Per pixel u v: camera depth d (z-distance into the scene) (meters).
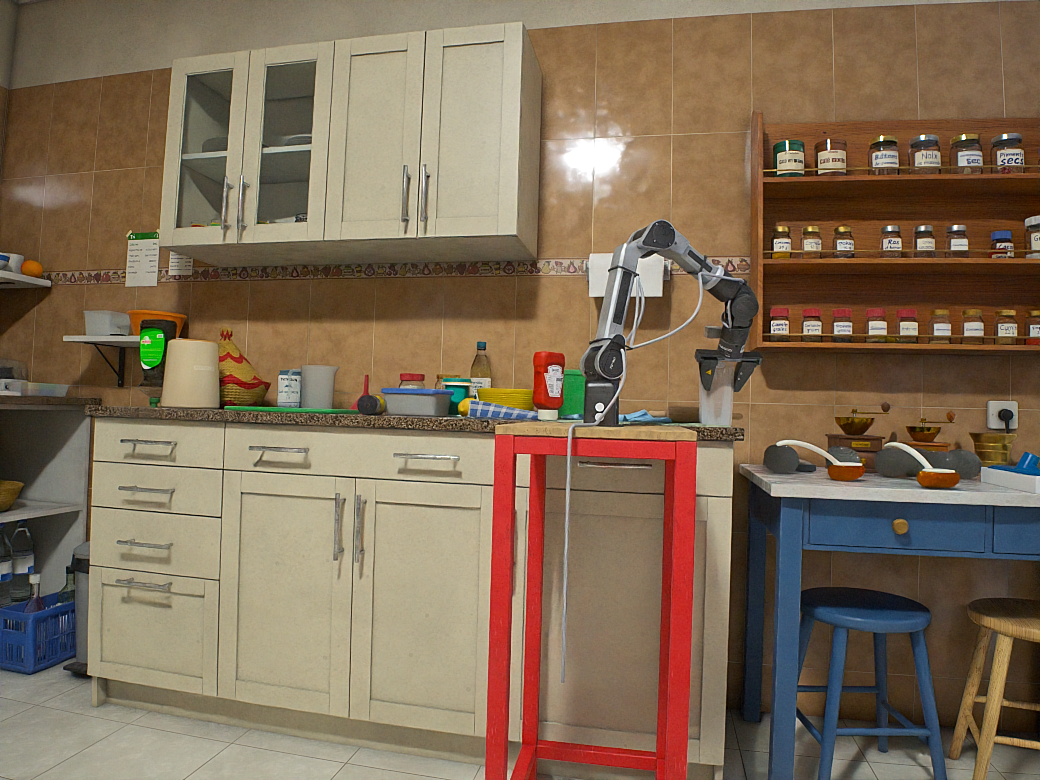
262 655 1.745
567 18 2.222
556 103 2.216
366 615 1.681
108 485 1.858
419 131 1.966
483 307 2.236
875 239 1.986
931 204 1.957
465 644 1.634
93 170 2.594
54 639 2.134
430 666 1.649
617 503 1.567
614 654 1.560
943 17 1.977
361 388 2.312
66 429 2.537
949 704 1.892
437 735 1.686
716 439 1.508
